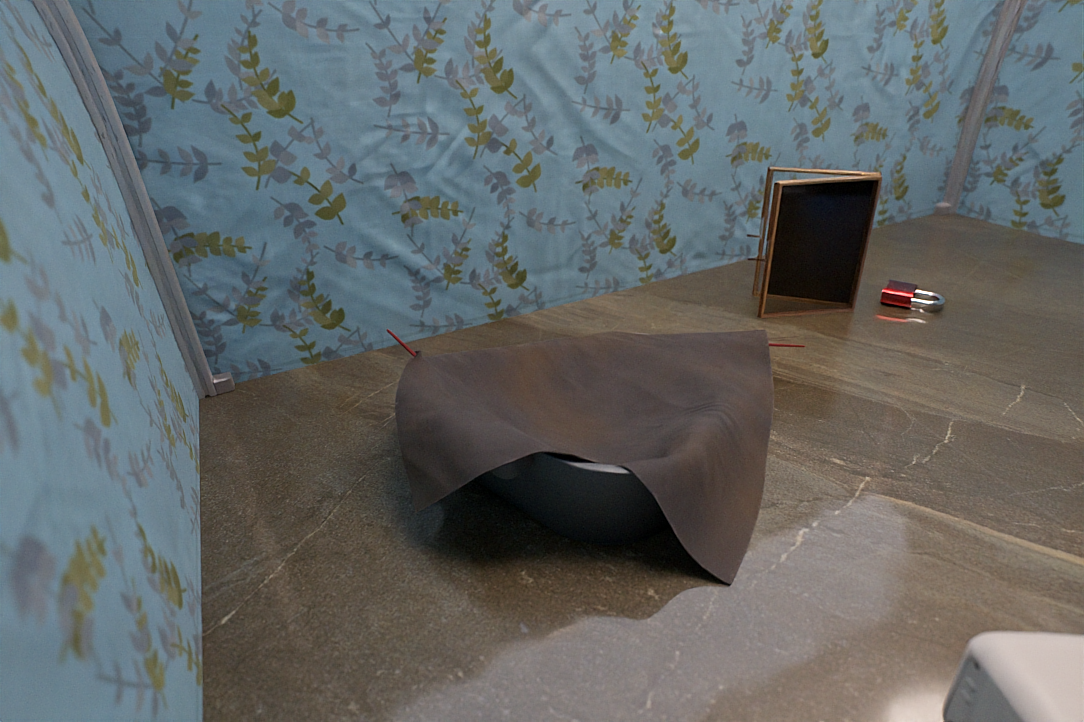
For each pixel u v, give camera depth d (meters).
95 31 0.584
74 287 0.399
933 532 0.520
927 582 0.478
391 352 0.828
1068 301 0.863
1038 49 1.031
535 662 0.436
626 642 0.446
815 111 0.974
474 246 0.831
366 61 0.685
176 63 0.616
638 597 0.478
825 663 0.425
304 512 0.575
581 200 0.869
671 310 0.897
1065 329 0.798
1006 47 1.060
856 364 0.750
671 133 0.884
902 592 0.471
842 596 0.471
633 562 0.507
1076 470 0.577
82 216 0.464
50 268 0.366
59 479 0.297
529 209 0.842
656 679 0.422
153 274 0.670
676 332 0.839
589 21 0.767
